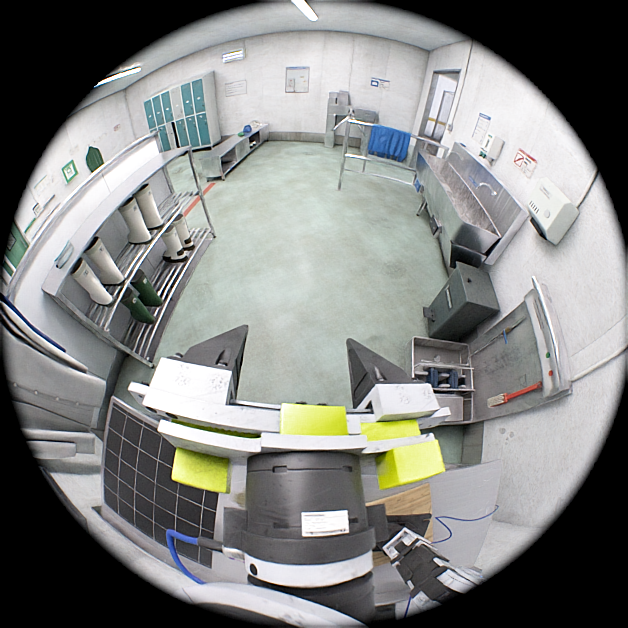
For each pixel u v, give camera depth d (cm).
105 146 225.7
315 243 204.3
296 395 136.9
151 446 43.2
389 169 316.9
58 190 149.8
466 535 30.1
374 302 174.9
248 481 7.5
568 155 28.4
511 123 64.8
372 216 233.5
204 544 5.0
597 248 29.5
